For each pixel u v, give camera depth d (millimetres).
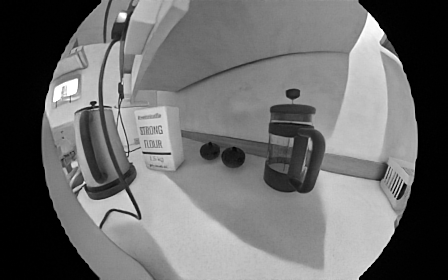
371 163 145
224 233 122
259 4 96
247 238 113
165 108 235
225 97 458
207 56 295
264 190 210
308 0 53
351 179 183
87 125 87
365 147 168
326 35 120
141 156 389
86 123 84
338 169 222
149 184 218
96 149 129
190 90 619
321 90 231
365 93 140
